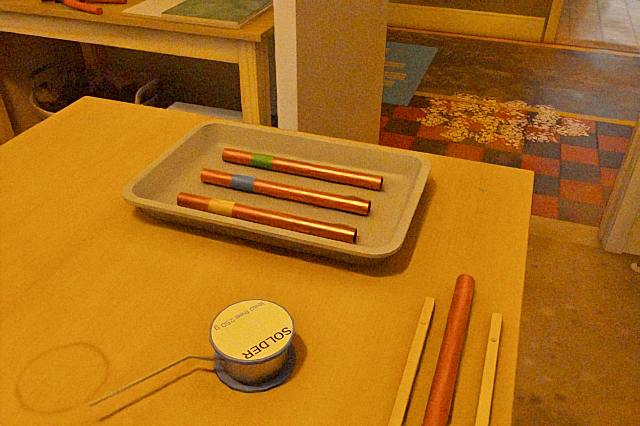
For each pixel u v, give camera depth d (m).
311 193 0.568
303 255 0.516
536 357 1.528
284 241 0.508
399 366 0.414
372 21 1.538
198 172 0.626
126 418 0.378
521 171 0.638
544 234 1.971
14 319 0.450
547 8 3.503
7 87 1.879
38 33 1.460
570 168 2.335
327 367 0.413
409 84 3.031
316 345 0.430
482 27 3.675
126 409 0.383
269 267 0.503
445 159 0.659
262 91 1.351
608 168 2.336
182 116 0.748
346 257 0.495
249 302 0.421
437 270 0.500
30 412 0.381
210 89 2.093
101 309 0.460
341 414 0.381
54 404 0.386
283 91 1.046
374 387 0.399
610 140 2.535
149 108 0.768
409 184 0.601
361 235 0.534
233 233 0.527
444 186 0.612
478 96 2.918
